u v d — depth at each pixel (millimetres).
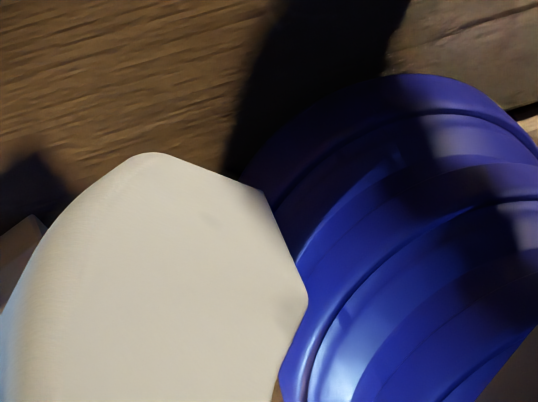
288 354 234
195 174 133
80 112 242
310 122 250
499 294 205
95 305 96
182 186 128
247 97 253
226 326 103
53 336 90
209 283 109
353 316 222
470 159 243
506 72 274
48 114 239
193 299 105
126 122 247
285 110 258
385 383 209
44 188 248
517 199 226
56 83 236
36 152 243
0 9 224
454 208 222
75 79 237
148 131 249
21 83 234
